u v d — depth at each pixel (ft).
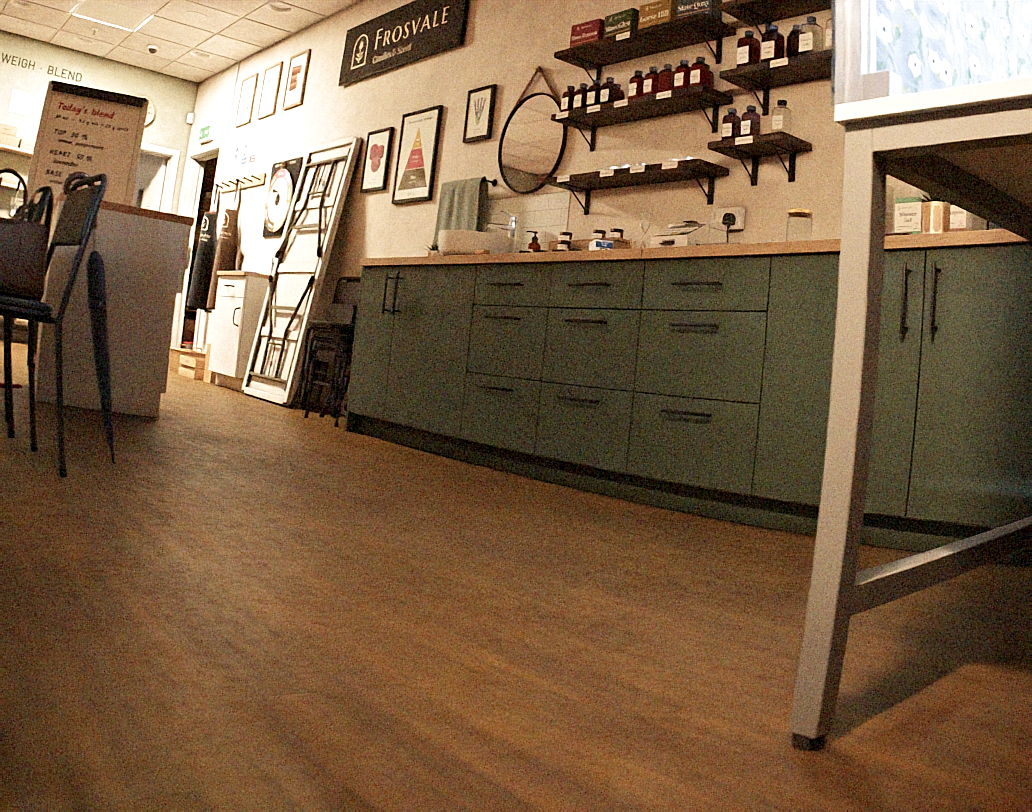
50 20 24.119
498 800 2.653
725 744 3.274
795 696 3.292
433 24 18.467
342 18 22.066
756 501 9.219
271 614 4.443
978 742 3.180
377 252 18.618
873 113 3.592
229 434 12.163
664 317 10.413
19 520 5.178
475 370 12.805
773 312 9.314
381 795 2.581
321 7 22.053
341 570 5.678
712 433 9.572
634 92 13.073
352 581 5.436
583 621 5.119
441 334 13.573
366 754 2.895
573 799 2.708
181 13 23.064
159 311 12.841
